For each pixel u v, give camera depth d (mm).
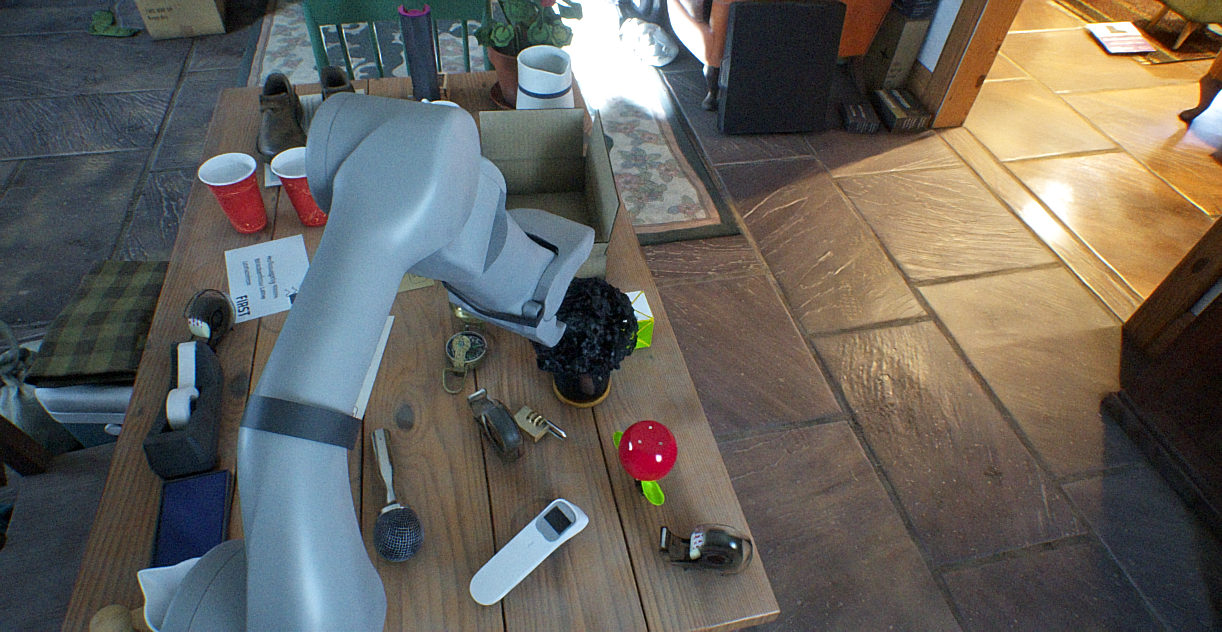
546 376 931
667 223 2319
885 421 1821
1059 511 1663
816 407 1840
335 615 275
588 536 779
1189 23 3347
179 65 2904
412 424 870
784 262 2231
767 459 1725
